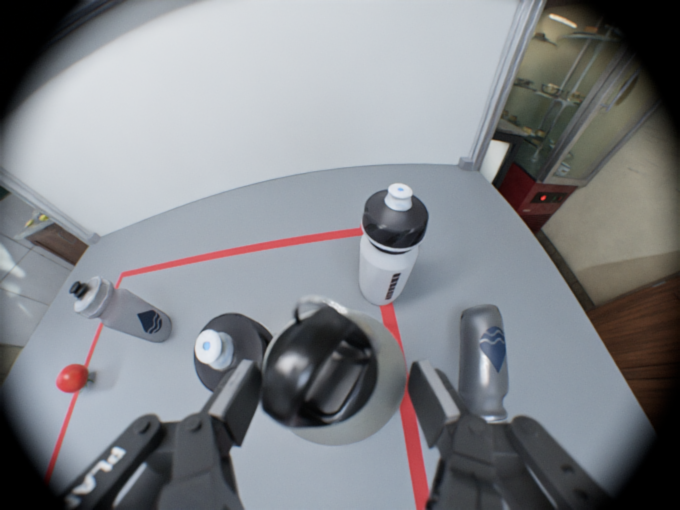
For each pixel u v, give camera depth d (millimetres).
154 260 431
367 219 192
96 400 219
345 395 54
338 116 436
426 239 399
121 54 195
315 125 450
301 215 463
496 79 320
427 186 503
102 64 193
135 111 289
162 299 358
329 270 374
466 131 471
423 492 157
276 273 378
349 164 567
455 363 258
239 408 61
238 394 62
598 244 754
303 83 352
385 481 173
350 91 381
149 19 171
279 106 391
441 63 314
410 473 175
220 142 433
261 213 482
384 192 205
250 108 379
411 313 315
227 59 271
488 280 332
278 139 467
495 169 840
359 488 170
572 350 222
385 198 189
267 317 329
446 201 465
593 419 154
